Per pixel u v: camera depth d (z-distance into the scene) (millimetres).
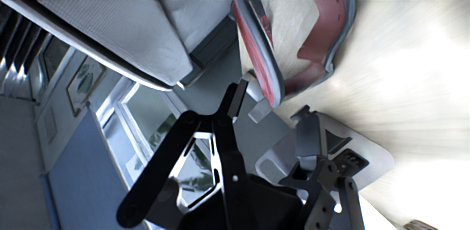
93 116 691
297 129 98
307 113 146
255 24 69
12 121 993
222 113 63
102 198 607
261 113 298
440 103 65
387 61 72
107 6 130
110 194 590
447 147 76
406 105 80
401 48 63
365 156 129
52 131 956
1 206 678
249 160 443
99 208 610
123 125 742
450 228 122
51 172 835
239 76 488
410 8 51
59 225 727
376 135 121
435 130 76
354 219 55
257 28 70
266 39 73
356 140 138
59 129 936
